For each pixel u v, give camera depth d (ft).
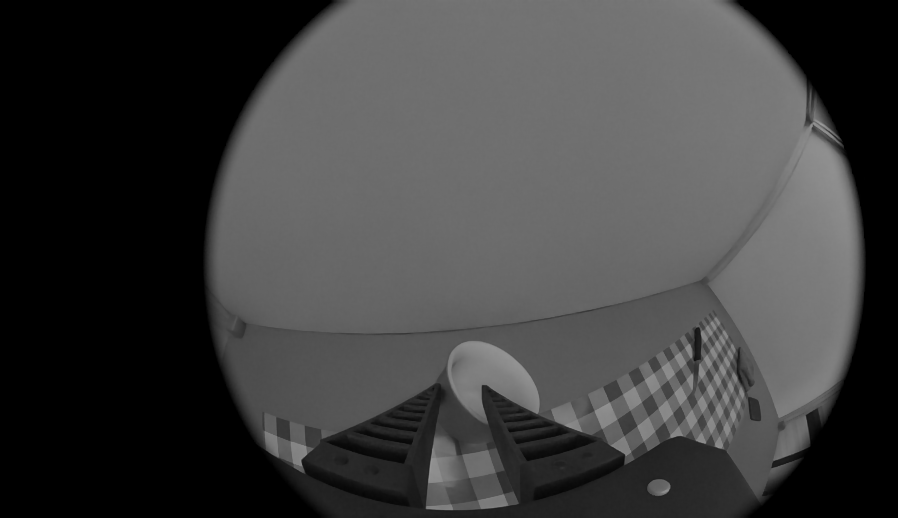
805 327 0.603
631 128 0.333
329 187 0.214
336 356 0.451
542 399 0.646
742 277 1.481
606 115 0.301
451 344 0.699
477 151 0.298
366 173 0.239
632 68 0.222
